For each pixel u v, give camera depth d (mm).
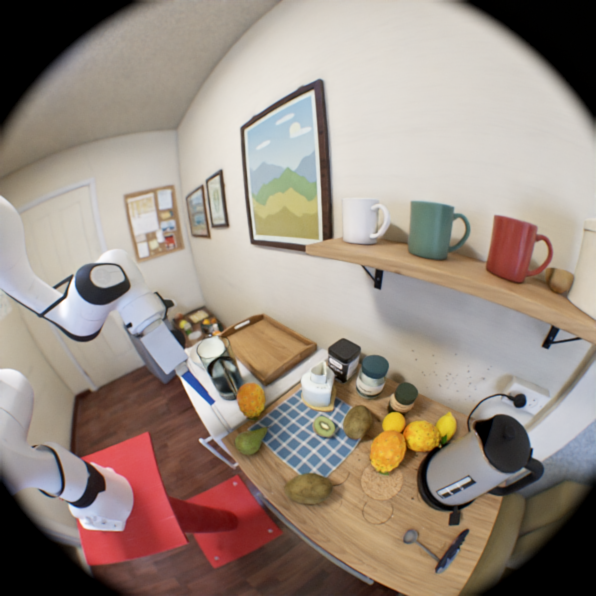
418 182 320
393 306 492
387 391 518
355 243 371
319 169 471
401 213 381
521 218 188
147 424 1088
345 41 188
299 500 240
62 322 180
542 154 94
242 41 324
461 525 124
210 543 413
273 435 420
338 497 268
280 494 281
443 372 430
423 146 270
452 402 425
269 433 426
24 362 466
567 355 147
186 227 1685
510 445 128
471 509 146
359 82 262
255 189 704
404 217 380
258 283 981
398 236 410
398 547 135
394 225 406
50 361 830
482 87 101
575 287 97
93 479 129
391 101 252
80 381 1113
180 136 1153
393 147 316
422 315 436
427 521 167
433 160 272
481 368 340
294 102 400
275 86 406
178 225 1605
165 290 1726
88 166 742
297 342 786
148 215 1357
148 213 1349
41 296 141
